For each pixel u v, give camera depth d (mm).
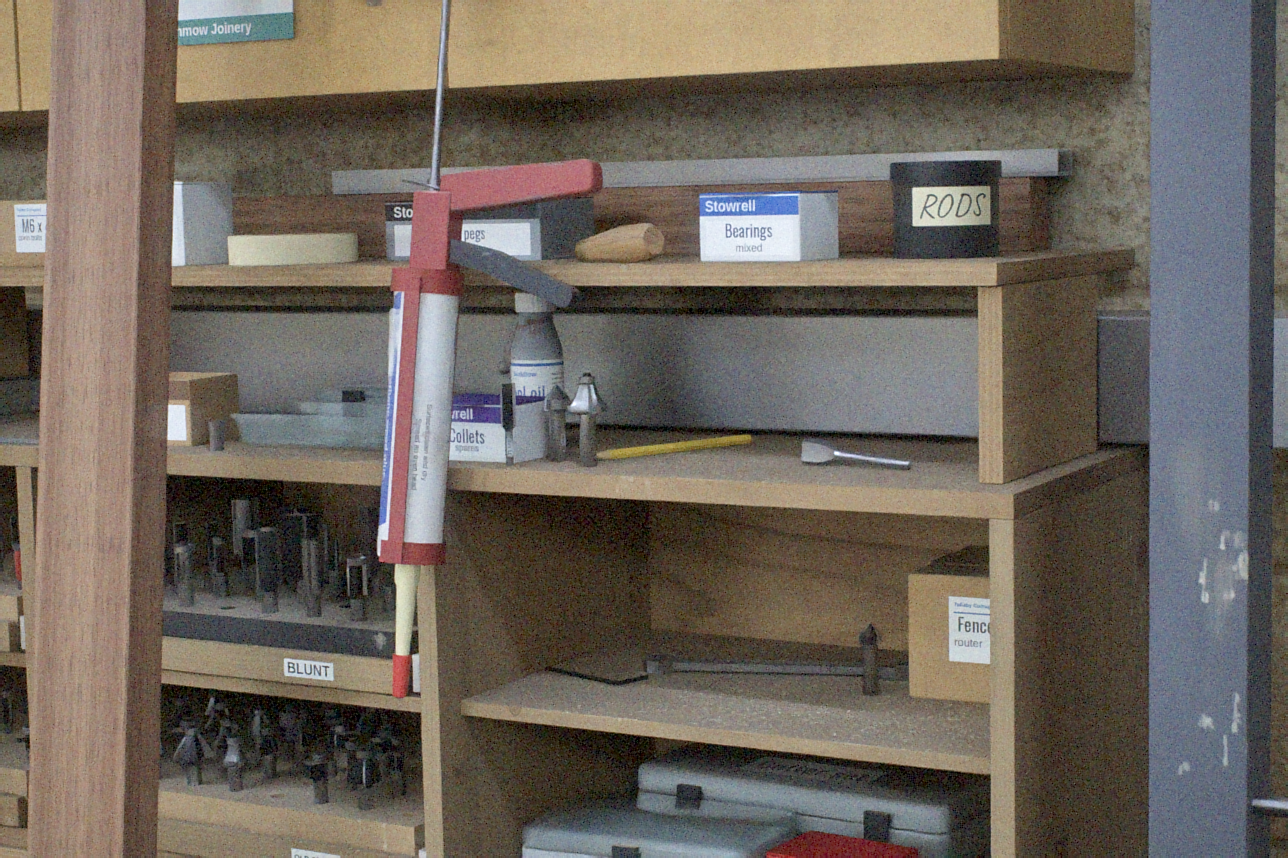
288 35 1792
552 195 1628
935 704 1717
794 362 1846
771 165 1882
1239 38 1261
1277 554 1764
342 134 2172
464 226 1868
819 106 1920
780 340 1850
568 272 1677
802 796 1833
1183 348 1295
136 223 1634
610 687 1802
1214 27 1268
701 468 1667
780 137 1941
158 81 1657
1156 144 1291
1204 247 1283
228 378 1944
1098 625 1665
